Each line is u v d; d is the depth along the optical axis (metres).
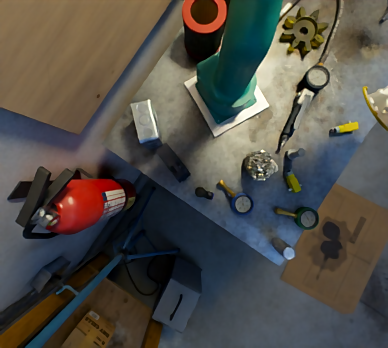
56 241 0.758
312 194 0.561
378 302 1.425
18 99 0.298
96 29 0.343
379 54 0.570
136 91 0.623
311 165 0.563
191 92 0.563
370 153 1.456
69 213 0.438
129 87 0.575
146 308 1.225
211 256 1.447
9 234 0.496
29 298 0.810
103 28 0.354
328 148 0.564
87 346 1.075
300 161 0.564
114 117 0.600
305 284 1.430
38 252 0.685
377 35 0.571
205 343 1.430
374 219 1.438
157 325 1.155
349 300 1.424
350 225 1.439
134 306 1.227
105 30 0.361
